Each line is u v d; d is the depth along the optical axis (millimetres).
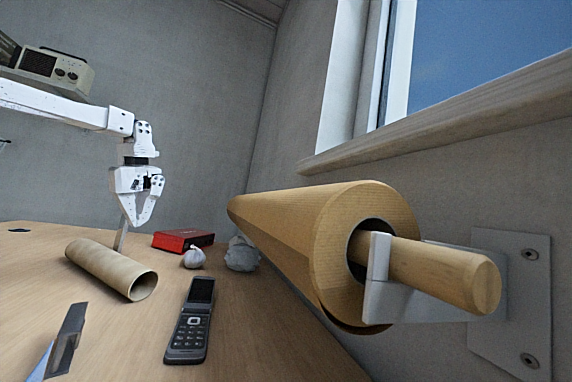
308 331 274
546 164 135
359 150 263
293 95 732
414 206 215
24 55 781
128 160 292
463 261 77
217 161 1260
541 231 131
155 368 176
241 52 1364
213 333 235
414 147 216
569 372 111
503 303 134
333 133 488
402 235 136
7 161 929
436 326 174
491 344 139
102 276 290
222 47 1321
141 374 168
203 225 1205
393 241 108
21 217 933
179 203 1168
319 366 213
